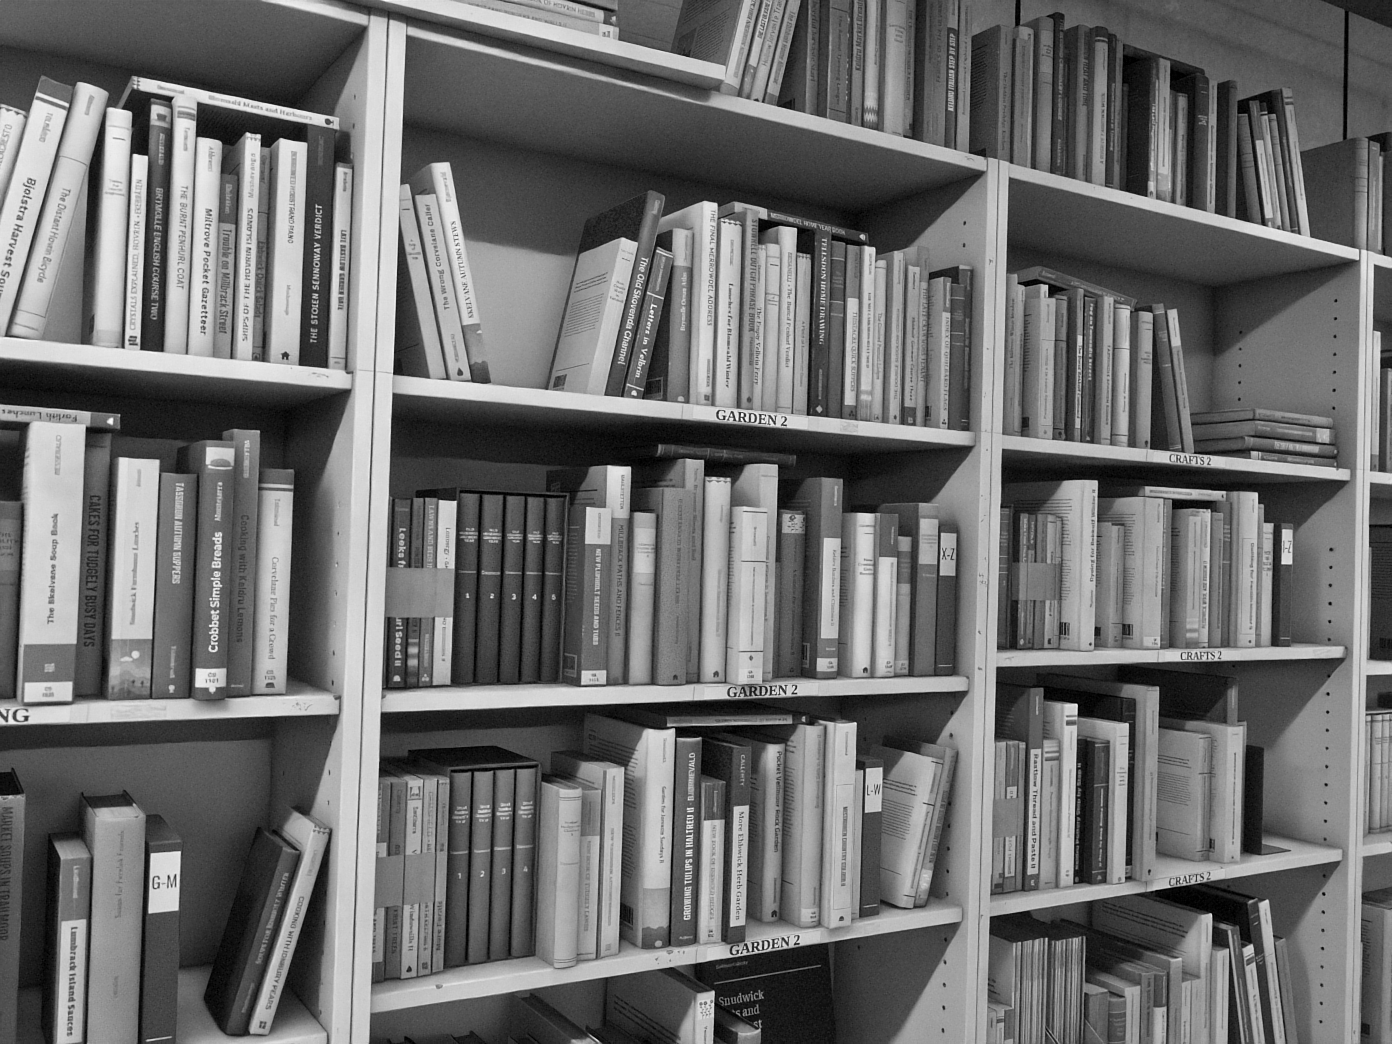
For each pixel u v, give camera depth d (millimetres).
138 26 1276
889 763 1718
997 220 1677
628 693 1409
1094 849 1787
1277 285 2206
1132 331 1879
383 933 1299
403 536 1321
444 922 1349
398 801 1310
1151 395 1913
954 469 1700
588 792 1395
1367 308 2088
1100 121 1816
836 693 1552
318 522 1342
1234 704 1990
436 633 1338
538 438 1642
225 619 1185
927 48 1641
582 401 1382
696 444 1761
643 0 2215
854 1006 1833
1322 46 2963
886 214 1840
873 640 1611
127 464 1163
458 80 1399
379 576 1259
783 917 1567
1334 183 2163
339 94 1338
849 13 1599
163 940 1180
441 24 1295
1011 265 2060
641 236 1463
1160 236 1969
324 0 1235
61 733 1361
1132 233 1956
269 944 1233
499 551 1384
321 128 1270
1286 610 2017
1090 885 1784
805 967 1816
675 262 1485
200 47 1326
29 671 1107
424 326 1316
